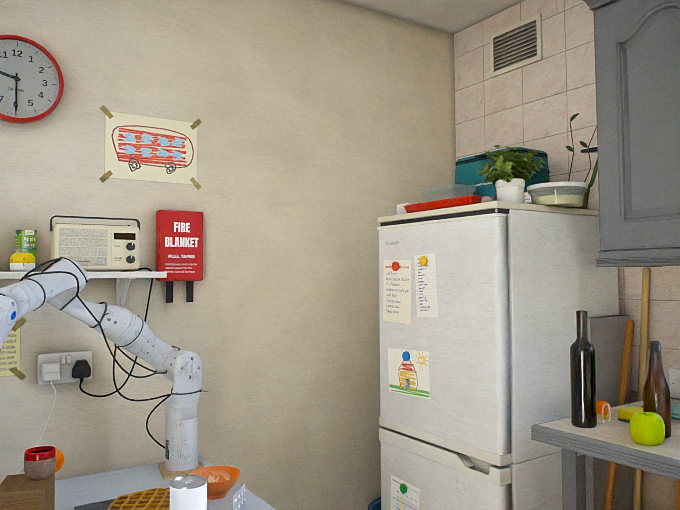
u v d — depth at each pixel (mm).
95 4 1845
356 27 2397
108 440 1817
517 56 2570
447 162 2645
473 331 1706
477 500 1678
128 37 1897
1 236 1680
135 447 1860
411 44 2556
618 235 1676
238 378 2060
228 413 2035
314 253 2248
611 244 1693
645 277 1902
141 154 1905
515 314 1669
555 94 2237
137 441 1865
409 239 1950
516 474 1647
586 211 1870
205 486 1291
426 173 2574
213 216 2032
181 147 1978
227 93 2078
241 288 2079
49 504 1327
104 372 1819
